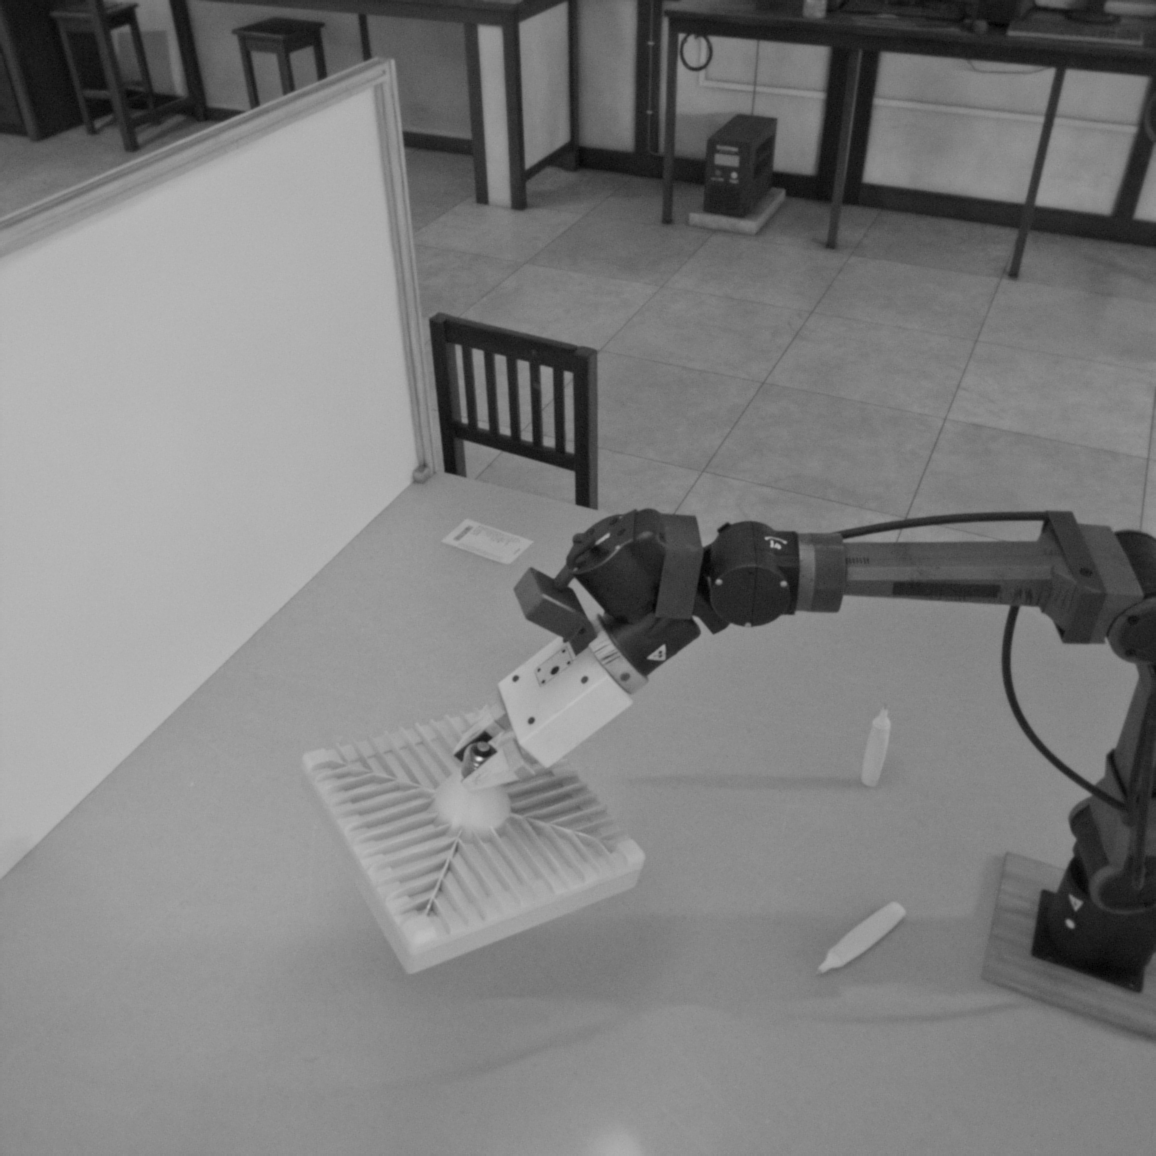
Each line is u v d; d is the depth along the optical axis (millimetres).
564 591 808
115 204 1003
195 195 1117
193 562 1255
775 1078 935
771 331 4055
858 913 1061
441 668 1341
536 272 4508
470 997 999
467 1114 915
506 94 4773
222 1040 969
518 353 2226
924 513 3137
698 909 1068
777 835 1136
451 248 4722
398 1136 901
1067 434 3462
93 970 1025
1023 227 4283
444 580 1476
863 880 1091
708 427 3525
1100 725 1250
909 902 1070
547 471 3337
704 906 1071
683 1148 891
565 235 4818
